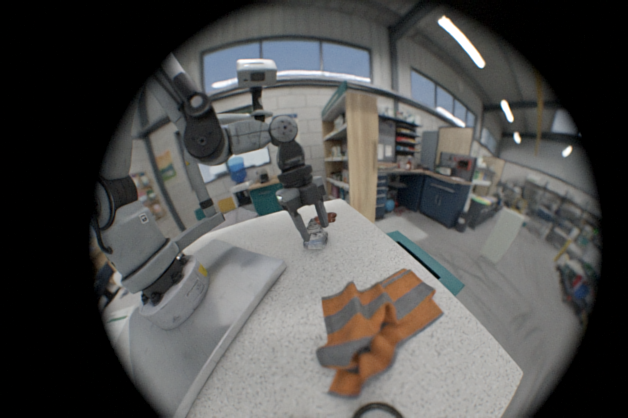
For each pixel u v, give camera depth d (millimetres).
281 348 113
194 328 93
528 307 593
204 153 76
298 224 212
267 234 325
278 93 1139
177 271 112
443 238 1790
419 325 128
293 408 62
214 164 103
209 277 171
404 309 147
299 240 293
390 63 1212
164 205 1052
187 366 53
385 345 96
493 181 3178
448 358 89
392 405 64
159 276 80
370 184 1320
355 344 93
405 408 59
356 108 833
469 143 1468
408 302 153
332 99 971
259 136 118
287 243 285
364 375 77
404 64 1245
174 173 984
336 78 1183
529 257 1134
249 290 159
